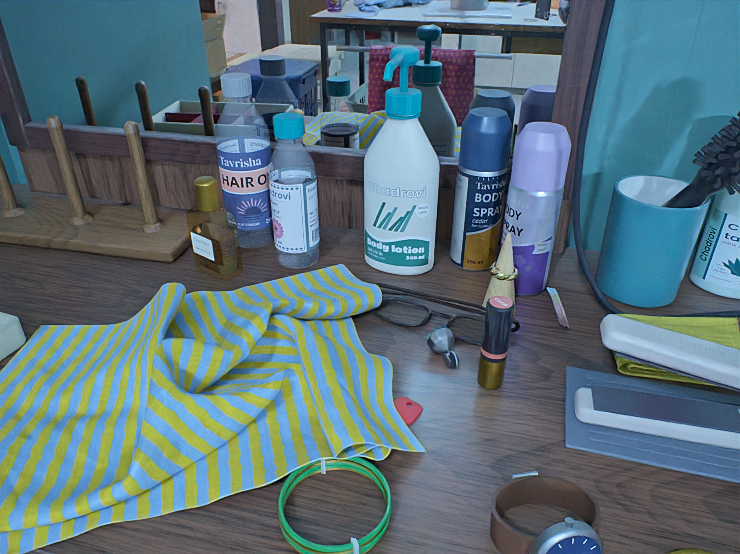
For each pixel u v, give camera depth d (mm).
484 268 581
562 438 396
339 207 655
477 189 537
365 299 504
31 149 722
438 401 426
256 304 471
